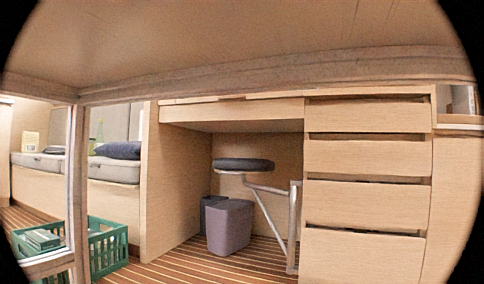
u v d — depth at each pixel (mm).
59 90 540
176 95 488
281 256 1107
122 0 229
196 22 280
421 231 654
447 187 615
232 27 291
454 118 614
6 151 1483
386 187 687
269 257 1094
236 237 1137
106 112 1805
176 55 384
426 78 308
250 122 946
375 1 214
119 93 518
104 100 540
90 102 564
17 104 1852
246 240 1218
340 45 323
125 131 1713
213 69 419
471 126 588
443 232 610
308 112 788
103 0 226
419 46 288
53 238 668
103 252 826
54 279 645
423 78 310
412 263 641
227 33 307
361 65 331
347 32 285
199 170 1409
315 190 770
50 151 1465
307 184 781
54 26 266
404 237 658
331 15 250
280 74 369
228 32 304
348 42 311
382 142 697
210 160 1549
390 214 678
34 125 2041
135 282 807
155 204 1027
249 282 862
